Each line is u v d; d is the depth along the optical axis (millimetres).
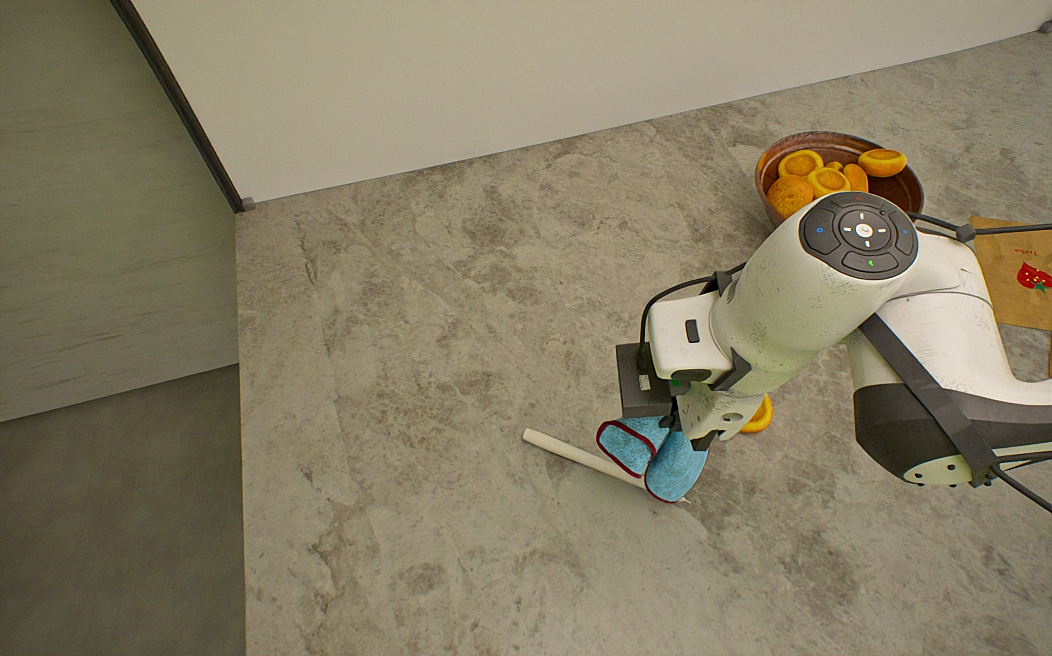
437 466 959
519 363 1061
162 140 1323
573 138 1390
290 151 1224
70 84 1196
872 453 449
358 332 1103
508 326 1105
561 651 814
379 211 1272
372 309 1132
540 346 1079
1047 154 1326
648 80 1339
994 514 904
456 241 1222
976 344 422
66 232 1424
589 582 860
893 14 1396
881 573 861
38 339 1635
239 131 1164
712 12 1259
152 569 1583
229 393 1863
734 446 969
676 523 904
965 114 1407
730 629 825
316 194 1303
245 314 1130
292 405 1024
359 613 845
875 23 1401
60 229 1414
